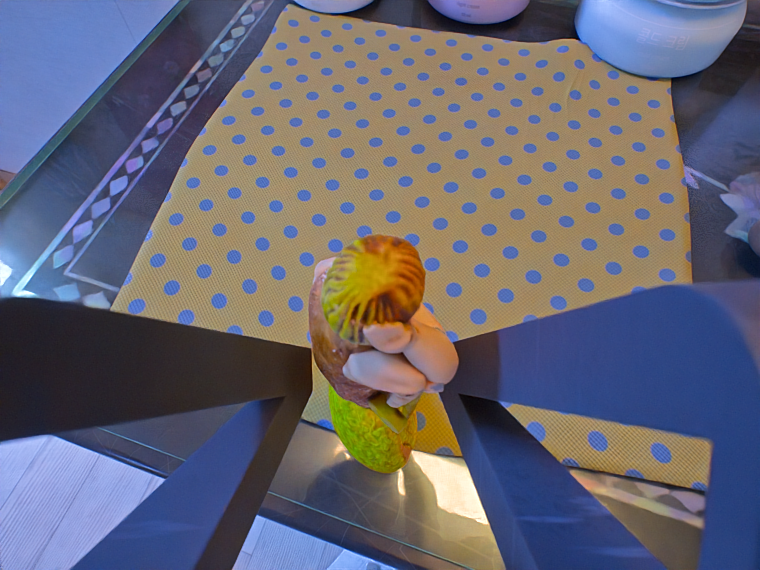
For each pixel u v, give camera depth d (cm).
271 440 7.5
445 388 9.2
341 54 26.1
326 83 24.9
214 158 22.2
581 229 20.3
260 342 7.0
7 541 75.8
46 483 80.1
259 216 20.6
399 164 22.1
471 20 27.0
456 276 19.1
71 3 56.4
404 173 21.8
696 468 15.4
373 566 72.2
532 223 20.4
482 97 24.4
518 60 25.8
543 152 22.5
